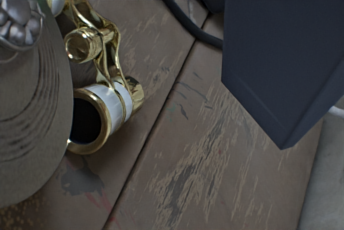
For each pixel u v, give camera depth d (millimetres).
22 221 420
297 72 77
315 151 709
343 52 72
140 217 496
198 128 577
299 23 75
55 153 353
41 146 343
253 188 608
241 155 610
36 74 347
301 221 667
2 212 412
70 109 371
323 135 748
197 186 553
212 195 564
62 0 460
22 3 314
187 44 602
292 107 78
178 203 530
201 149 571
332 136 738
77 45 451
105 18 483
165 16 591
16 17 310
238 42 83
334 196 667
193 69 597
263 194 617
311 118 79
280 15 77
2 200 322
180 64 586
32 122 339
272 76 80
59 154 356
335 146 722
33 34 319
